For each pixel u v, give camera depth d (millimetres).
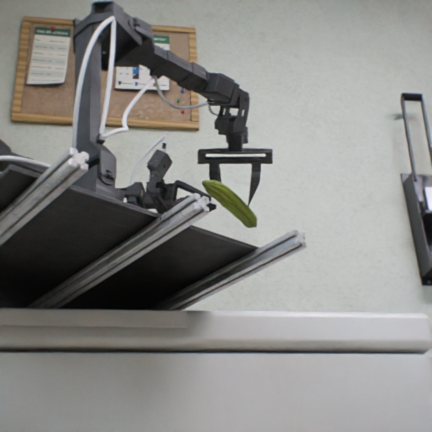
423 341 1026
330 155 1954
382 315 1037
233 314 1006
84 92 1064
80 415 914
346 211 1873
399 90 2101
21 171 712
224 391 955
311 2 2227
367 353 1030
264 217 1831
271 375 974
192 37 2070
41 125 1874
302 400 963
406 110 2068
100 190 959
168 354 969
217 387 956
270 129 1969
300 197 1875
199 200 758
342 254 1810
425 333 1031
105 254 881
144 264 918
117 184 1819
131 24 1143
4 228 773
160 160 1474
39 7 2068
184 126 1915
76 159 672
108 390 934
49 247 864
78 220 805
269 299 1723
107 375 944
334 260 1798
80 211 787
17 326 955
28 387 923
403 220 1884
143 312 953
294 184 1892
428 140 1956
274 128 1972
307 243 1811
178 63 1250
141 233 825
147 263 916
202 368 966
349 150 1971
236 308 1700
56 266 913
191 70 1273
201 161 1404
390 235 1856
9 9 2049
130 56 1199
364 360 1003
